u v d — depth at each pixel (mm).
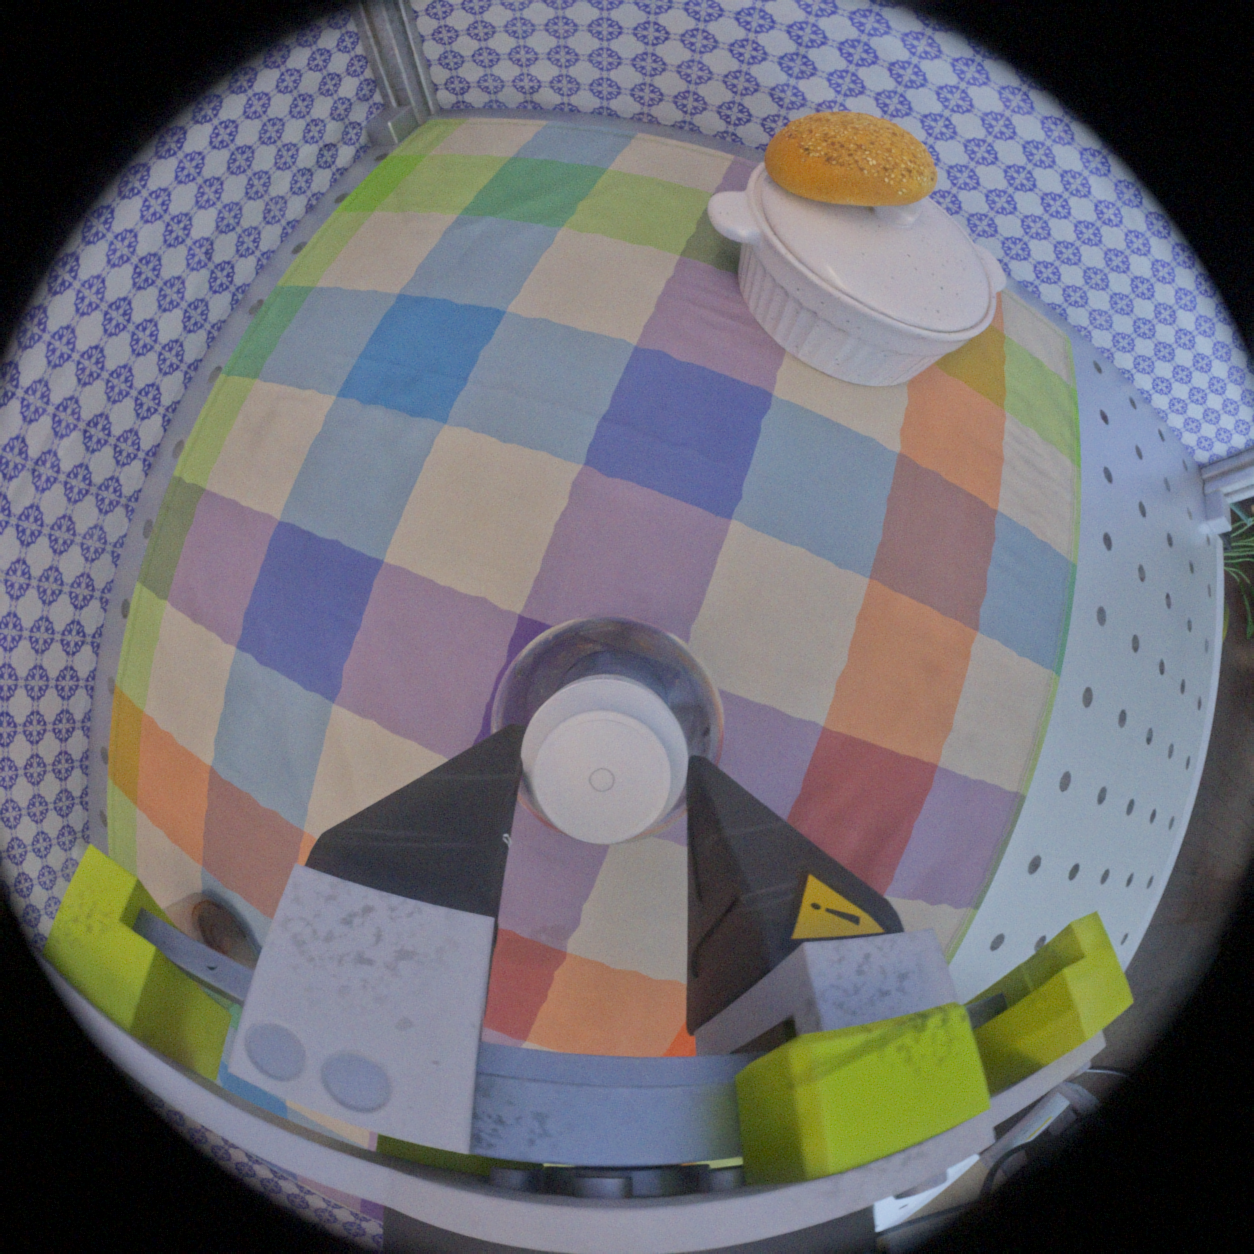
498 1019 201
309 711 210
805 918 66
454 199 232
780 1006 52
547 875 208
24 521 120
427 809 74
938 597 220
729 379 225
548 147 237
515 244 229
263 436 219
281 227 220
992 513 224
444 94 225
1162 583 227
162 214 118
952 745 215
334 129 192
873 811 212
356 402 221
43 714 155
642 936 206
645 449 221
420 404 221
